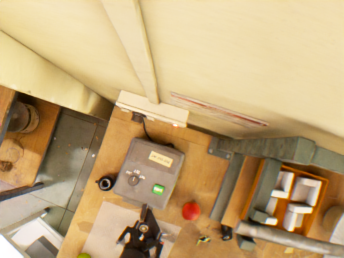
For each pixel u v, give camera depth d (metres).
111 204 1.208
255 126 0.558
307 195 0.620
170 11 0.221
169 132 1.167
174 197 1.116
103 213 1.214
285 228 0.643
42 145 1.967
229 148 0.840
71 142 2.120
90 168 2.043
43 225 1.891
